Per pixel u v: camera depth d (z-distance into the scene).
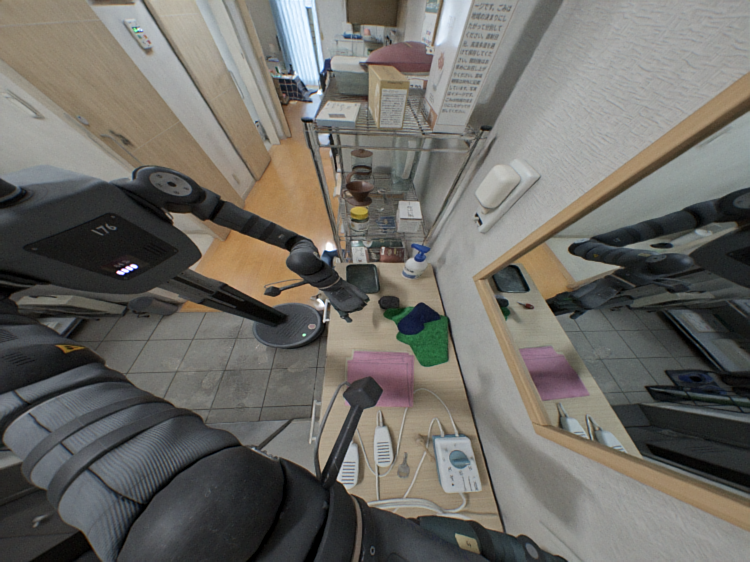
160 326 1.456
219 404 1.198
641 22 0.186
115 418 0.129
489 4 0.244
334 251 1.732
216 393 1.232
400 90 0.324
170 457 0.109
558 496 0.275
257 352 1.383
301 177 2.760
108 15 1.128
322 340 1.454
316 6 2.158
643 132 0.186
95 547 0.085
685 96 0.161
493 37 0.270
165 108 1.398
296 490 0.112
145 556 0.075
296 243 0.497
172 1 1.463
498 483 0.401
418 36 0.906
